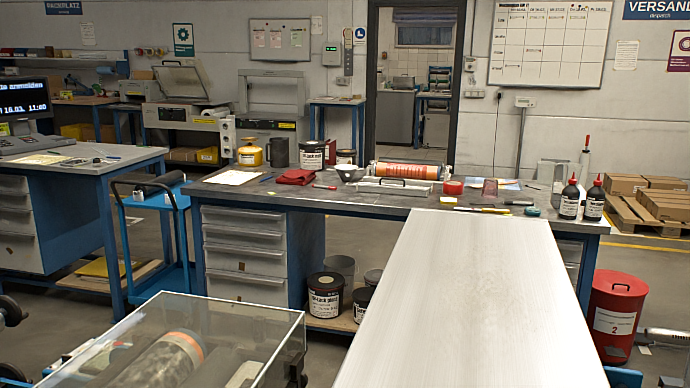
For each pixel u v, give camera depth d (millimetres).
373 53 5940
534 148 5783
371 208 2301
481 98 5776
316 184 2623
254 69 6028
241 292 2671
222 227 2573
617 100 5428
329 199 2368
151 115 6164
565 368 428
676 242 4364
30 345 2747
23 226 2957
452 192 2460
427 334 476
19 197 2857
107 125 6820
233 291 2682
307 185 2602
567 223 2099
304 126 6052
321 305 2687
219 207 2557
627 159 5568
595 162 5660
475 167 6014
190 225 4610
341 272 2883
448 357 441
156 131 6984
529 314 514
